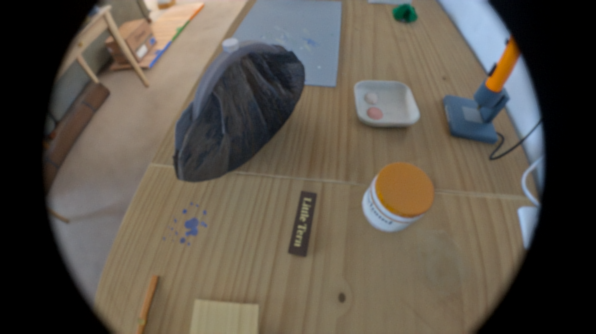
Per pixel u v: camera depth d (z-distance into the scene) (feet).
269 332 0.684
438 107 1.201
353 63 1.440
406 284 0.742
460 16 1.723
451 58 1.466
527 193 0.861
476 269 0.744
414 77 1.348
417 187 0.724
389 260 0.791
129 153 4.825
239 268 0.800
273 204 0.932
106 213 4.032
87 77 6.122
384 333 0.663
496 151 1.012
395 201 0.701
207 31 7.740
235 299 0.743
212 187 0.987
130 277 0.782
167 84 6.124
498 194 0.901
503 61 0.792
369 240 0.836
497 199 0.888
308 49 1.532
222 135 0.801
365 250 0.816
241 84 0.798
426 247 0.807
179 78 6.240
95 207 4.107
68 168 4.680
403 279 0.752
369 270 0.777
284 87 0.993
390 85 1.245
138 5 7.665
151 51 7.034
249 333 0.660
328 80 1.338
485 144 1.051
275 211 0.915
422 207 0.685
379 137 1.100
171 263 0.813
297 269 0.792
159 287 0.764
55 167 4.464
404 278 0.754
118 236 0.872
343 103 1.239
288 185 0.977
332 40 1.589
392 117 1.152
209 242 0.855
